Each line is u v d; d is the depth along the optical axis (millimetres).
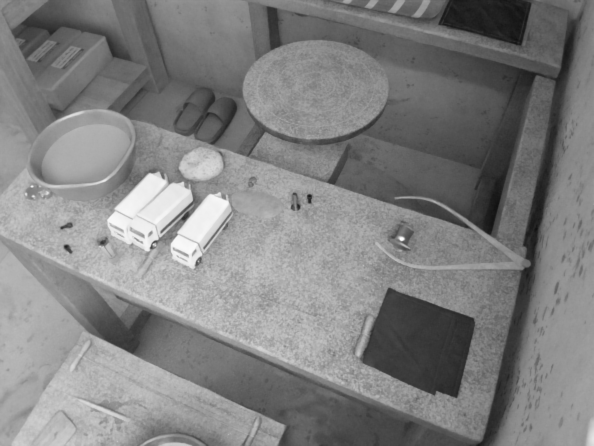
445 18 1228
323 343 754
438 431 706
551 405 541
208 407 913
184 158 925
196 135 1975
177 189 866
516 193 964
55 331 1544
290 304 792
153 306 804
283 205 906
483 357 738
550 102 1113
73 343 1522
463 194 1836
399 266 829
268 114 959
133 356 970
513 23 1216
